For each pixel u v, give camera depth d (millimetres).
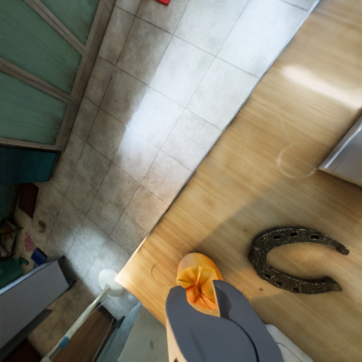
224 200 216
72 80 1003
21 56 741
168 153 996
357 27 145
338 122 161
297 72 166
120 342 975
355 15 145
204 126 892
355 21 145
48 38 781
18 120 891
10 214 1738
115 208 1231
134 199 1152
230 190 211
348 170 156
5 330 1031
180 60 875
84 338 1223
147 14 894
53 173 1416
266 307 221
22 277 1357
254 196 202
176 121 943
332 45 153
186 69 872
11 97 803
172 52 882
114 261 1339
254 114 186
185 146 950
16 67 747
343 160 156
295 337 215
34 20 704
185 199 236
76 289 1605
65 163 1340
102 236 1337
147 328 999
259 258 205
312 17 155
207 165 215
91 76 1096
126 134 1079
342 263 181
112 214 1253
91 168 1246
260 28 729
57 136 1158
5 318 1052
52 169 1335
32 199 1583
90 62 1039
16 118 877
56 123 1092
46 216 1566
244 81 787
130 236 1228
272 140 184
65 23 800
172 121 951
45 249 1675
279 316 217
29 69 794
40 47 777
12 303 1110
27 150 1056
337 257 182
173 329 88
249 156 196
